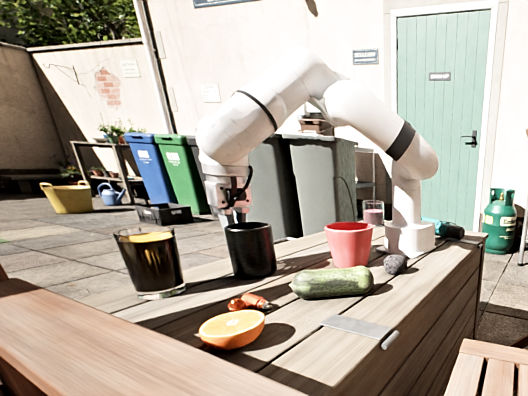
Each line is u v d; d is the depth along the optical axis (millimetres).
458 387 497
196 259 2216
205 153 530
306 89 610
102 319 277
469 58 2679
